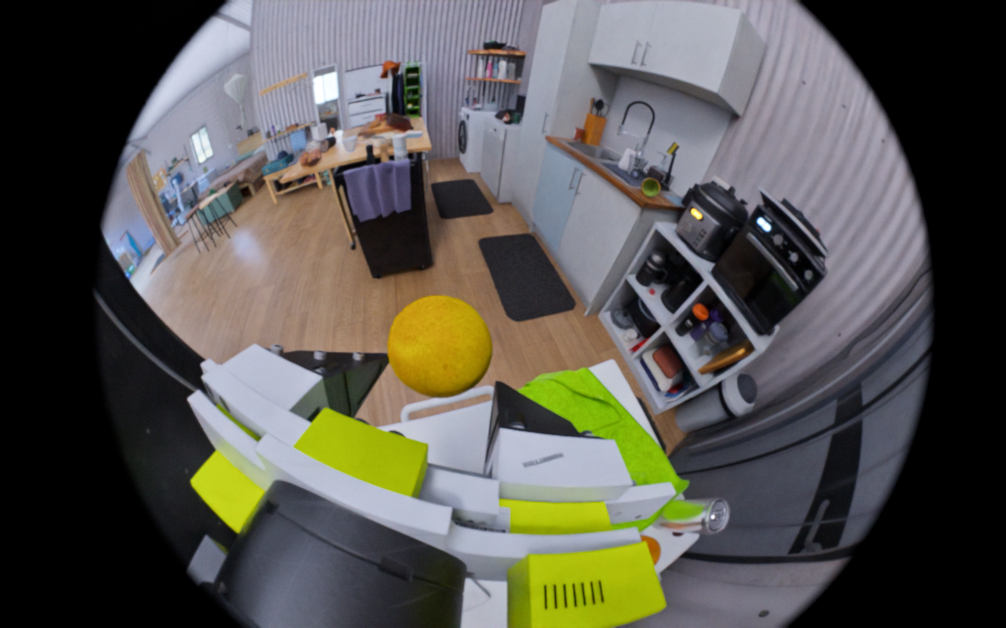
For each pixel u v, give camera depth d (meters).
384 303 1.482
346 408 0.086
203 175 1.898
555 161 1.491
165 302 0.889
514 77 2.241
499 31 1.841
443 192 2.468
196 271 1.289
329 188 2.460
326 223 1.966
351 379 0.088
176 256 1.325
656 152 1.190
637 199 0.945
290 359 0.070
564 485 0.055
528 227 2.222
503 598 0.188
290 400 0.052
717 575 0.146
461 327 0.110
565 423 0.090
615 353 1.482
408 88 1.914
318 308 1.370
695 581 0.169
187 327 0.912
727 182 0.845
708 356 1.021
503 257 1.886
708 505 0.187
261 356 0.060
